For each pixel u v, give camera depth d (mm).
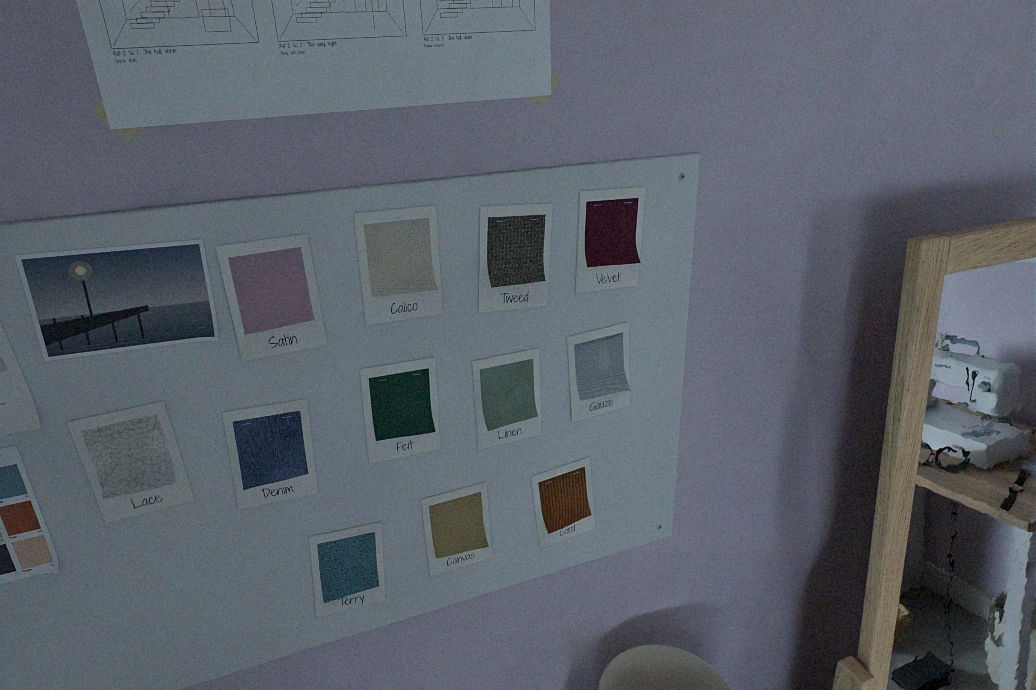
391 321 774
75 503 716
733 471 1090
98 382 682
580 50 755
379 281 746
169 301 679
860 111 928
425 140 728
